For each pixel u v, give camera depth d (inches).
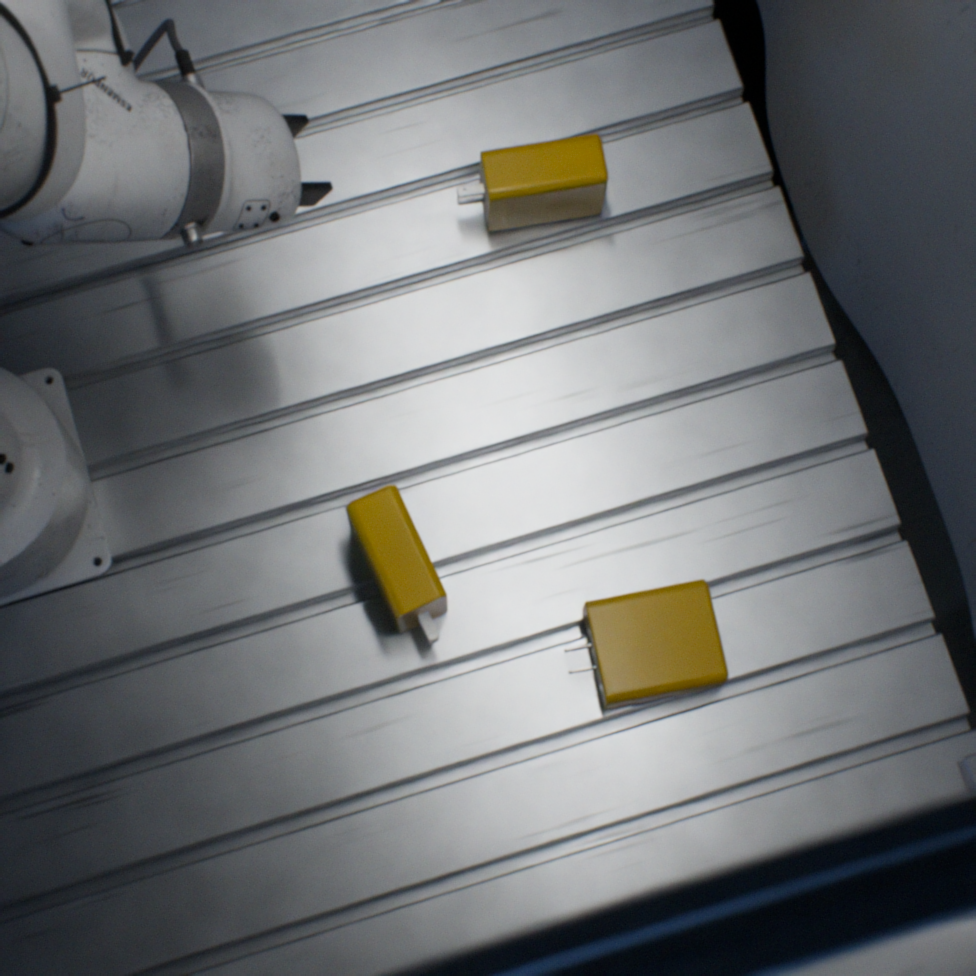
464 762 44.86
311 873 44.23
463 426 46.60
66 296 47.27
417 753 44.85
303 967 43.76
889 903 13.47
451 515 46.11
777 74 46.91
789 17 45.25
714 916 13.48
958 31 34.76
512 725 45.00
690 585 44.52
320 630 45.47
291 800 44.59
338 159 48.11
